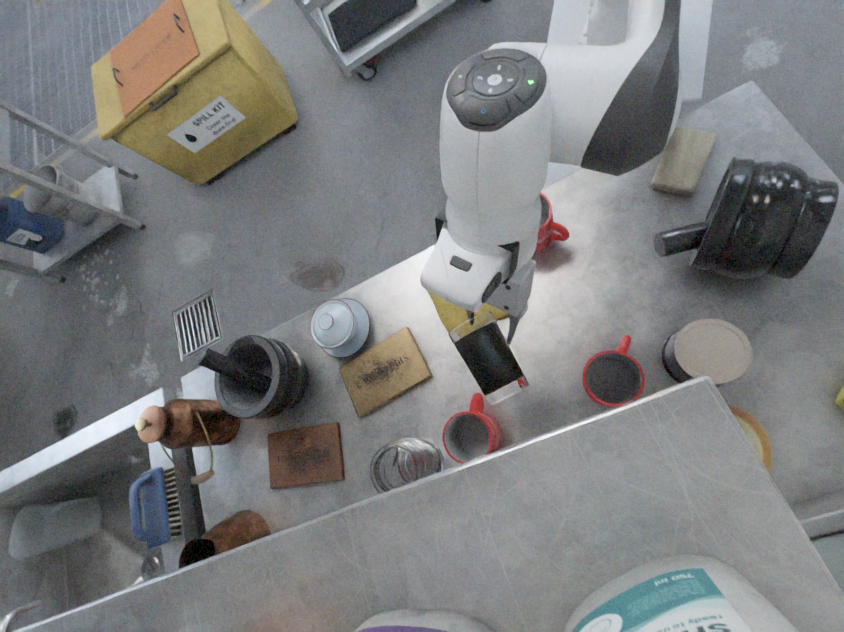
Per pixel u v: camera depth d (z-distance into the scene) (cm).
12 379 280.2
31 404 267.6
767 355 64.3
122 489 141.2
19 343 285.8
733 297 67.4
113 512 140.6
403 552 26.9
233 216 237.5
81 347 261.5
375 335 89.0
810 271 64.6
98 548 139.7
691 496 22.2
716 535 21.5
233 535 82.5
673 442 23.0
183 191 257.4
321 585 28.4
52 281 276.9
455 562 25.7
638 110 33.0
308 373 93.0
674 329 69.5
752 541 21.0
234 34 191.2
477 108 29.8
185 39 186.3
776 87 152.2
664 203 74.0
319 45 241.1
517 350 77.9
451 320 82.5
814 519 52.8
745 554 21.0
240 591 30.5
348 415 87.5
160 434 80.8
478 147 30.8
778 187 54.3
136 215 269.0
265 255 222.9
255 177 237.6
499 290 48.0
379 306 90.1
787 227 54.2
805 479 59.9
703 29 94.8
